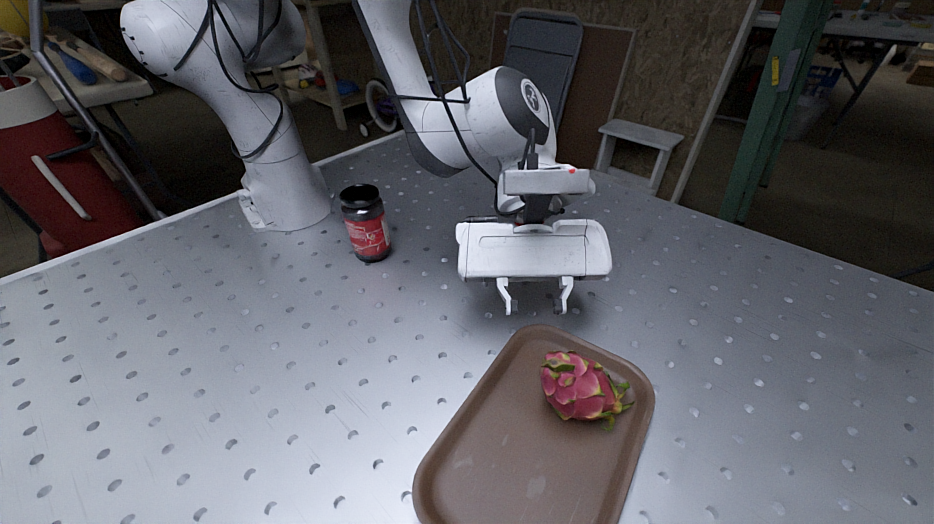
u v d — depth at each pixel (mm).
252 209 755
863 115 3221
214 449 436
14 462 428
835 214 2095
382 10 404
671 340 551
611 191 874
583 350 521
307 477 413
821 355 531
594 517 380
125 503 396
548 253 478
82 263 686
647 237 740
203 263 685
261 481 410
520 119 428
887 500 396
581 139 2086
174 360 528
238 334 562
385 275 666
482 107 426
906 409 471
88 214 1106
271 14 564
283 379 504
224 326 574
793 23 1455
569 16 1843
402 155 1022
